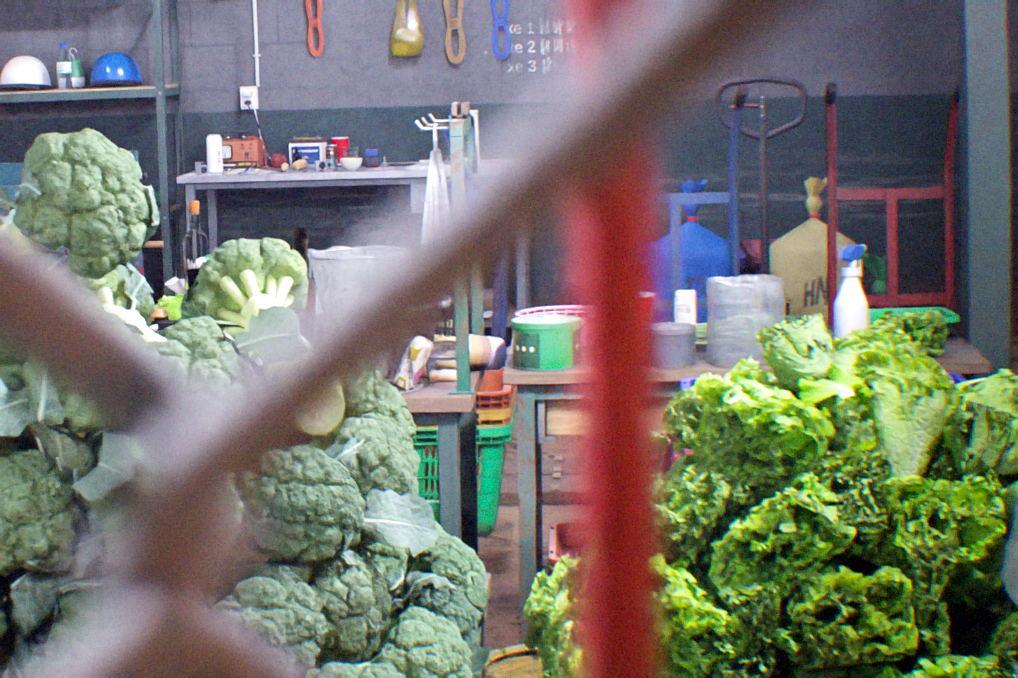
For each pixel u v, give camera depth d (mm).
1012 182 9033
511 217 65
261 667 76
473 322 4655
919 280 9156
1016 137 9010
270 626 2275
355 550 2640
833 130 5717
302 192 9625
